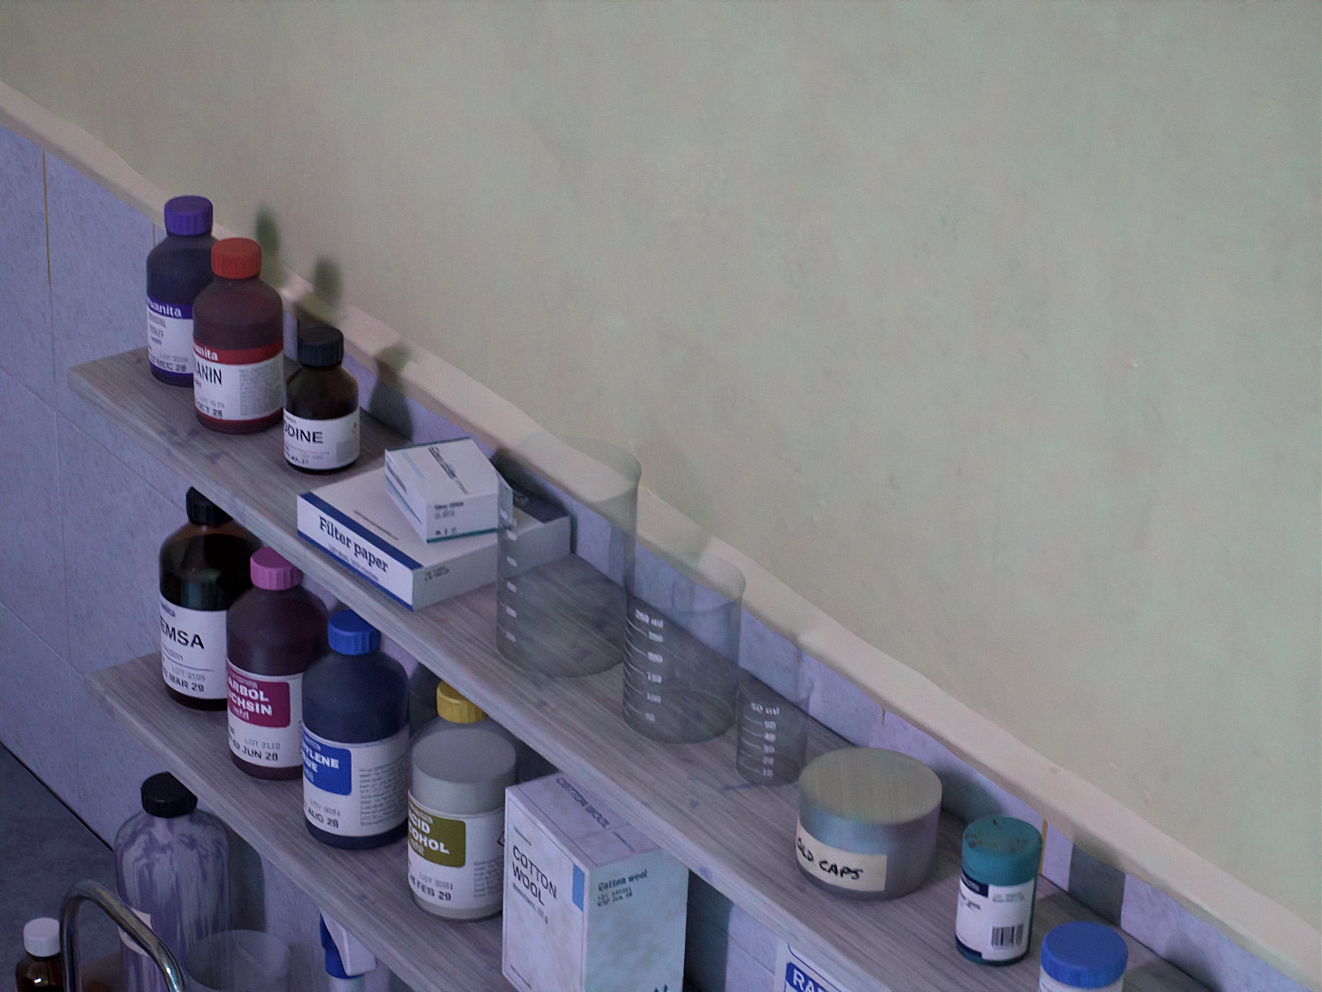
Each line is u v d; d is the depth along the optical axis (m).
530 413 2.306
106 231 2.738
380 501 2.272
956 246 1.896
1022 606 1.933
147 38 2.615
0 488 3.053
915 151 1.902
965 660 1.989
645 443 2.202
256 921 2.853
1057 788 1.940
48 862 3.027
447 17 2.258
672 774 2.043
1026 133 1.822
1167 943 1.889
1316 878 1.791
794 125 1.986
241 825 2.468
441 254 2.344
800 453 2.066
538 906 2.230
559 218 2.214
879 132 1.923
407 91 2.323
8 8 2.806
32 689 3.117
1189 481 1.790
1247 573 1.773
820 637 2.086
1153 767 1.878
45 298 2.868
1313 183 1.659
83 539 2.933
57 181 2.789
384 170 2.375
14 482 3.024
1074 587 1.890
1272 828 1.809
